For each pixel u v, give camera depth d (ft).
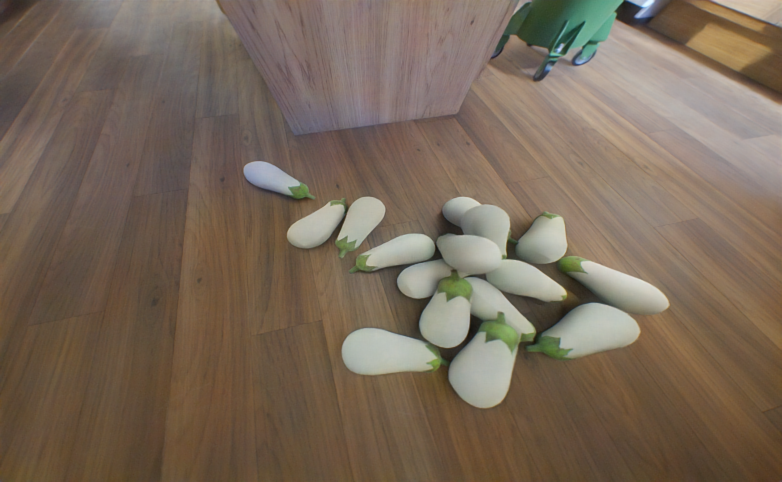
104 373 1.035
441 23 1.213
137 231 1.387
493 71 2.307
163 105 1.985
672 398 1.012
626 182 1.615
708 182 1.623
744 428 0.964
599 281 1.103
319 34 1.144
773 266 1.319
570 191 1.571
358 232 1.217
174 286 1.228
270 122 1.890
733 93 2.162
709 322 1.168
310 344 1.100
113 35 2.594
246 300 1.197
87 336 1.107
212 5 3.027
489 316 0.993
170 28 2.693
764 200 1.550
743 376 1.055
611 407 0.994
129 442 0.923
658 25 2.764
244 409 0.978
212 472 0.883
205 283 1.238
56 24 2.712
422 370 0.936
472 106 2.023
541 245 1.132
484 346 0.889
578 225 1.439
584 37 1.945
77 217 1.430
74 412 0.967
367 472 0.888
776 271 1.305
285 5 1.003
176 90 2.094
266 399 0.995
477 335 0.953
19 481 0.866
